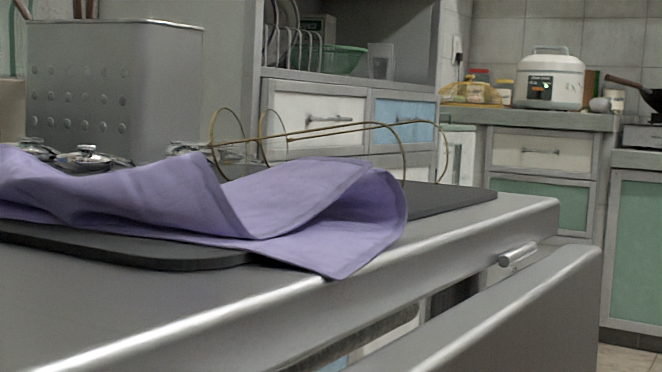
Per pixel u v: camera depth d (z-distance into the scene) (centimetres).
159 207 30.0
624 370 257.7
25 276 25.2
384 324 37.3
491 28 355.7
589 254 53.3
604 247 283.0
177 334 20.9
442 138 234.0
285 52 176.8
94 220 32.0
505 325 36.2
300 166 36.6
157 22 62.5
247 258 28.8
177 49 64.8
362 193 36.3
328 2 241.0
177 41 64.7
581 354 51.9
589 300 53.1
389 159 199.3
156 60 63.0
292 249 29.6
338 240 32.2
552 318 44.2
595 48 334.6
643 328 278.3
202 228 30.1
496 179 301.1
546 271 46.5
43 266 26.7
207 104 153.5
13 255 28.2
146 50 62.3
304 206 33.1
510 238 47.1
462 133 249.4
